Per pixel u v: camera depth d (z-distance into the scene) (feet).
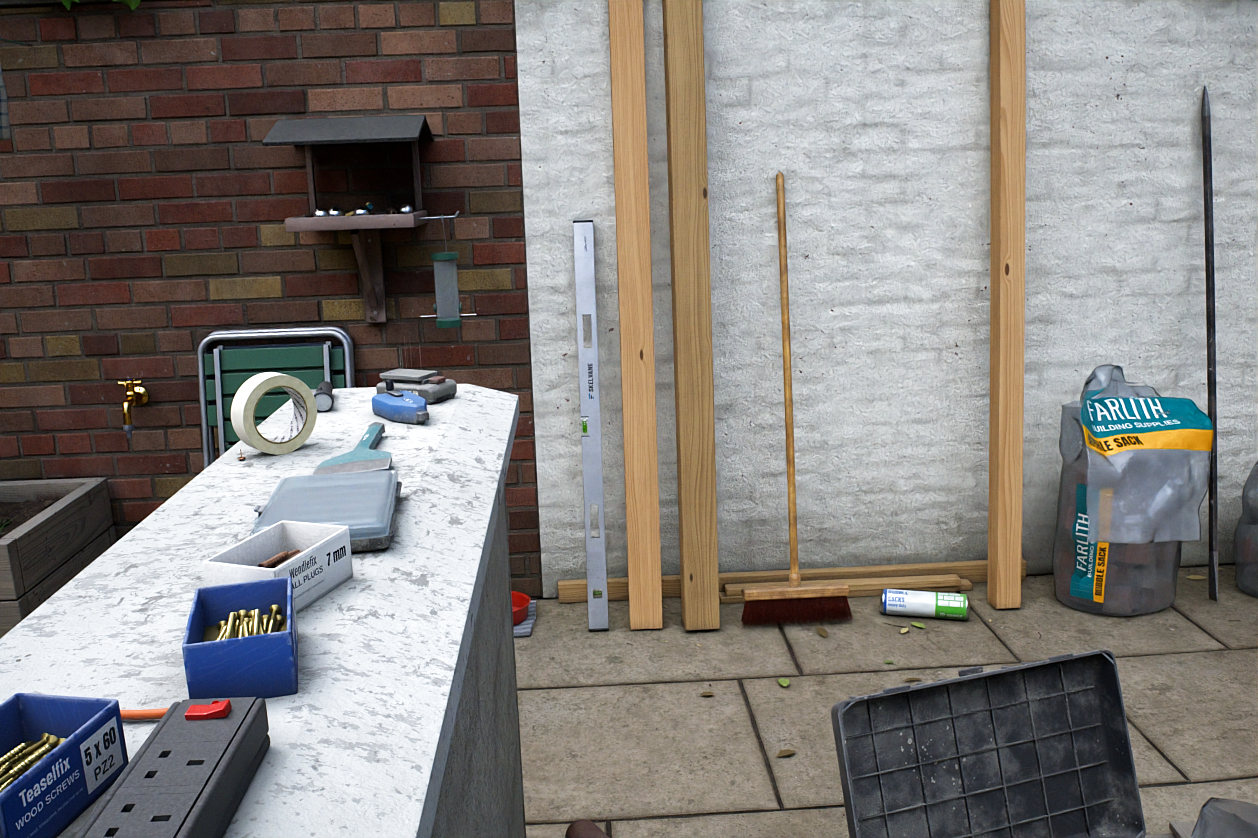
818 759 7.850
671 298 10.372
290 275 10.142
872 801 5.995
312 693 2.526
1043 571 11.247
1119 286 10.571
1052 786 6.307
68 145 9.747
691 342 9.737
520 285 10.263
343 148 9.884
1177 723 8.156
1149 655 9.336
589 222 10.077
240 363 10.043
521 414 10.569
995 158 9.899
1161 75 10.104
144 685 2.582
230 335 10.050
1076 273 10.514
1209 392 10.252
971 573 11.016
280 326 10.248
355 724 2.436
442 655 2.873
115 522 10.604
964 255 10.427
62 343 10.160
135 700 2.507
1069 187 10.323
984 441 10.869
